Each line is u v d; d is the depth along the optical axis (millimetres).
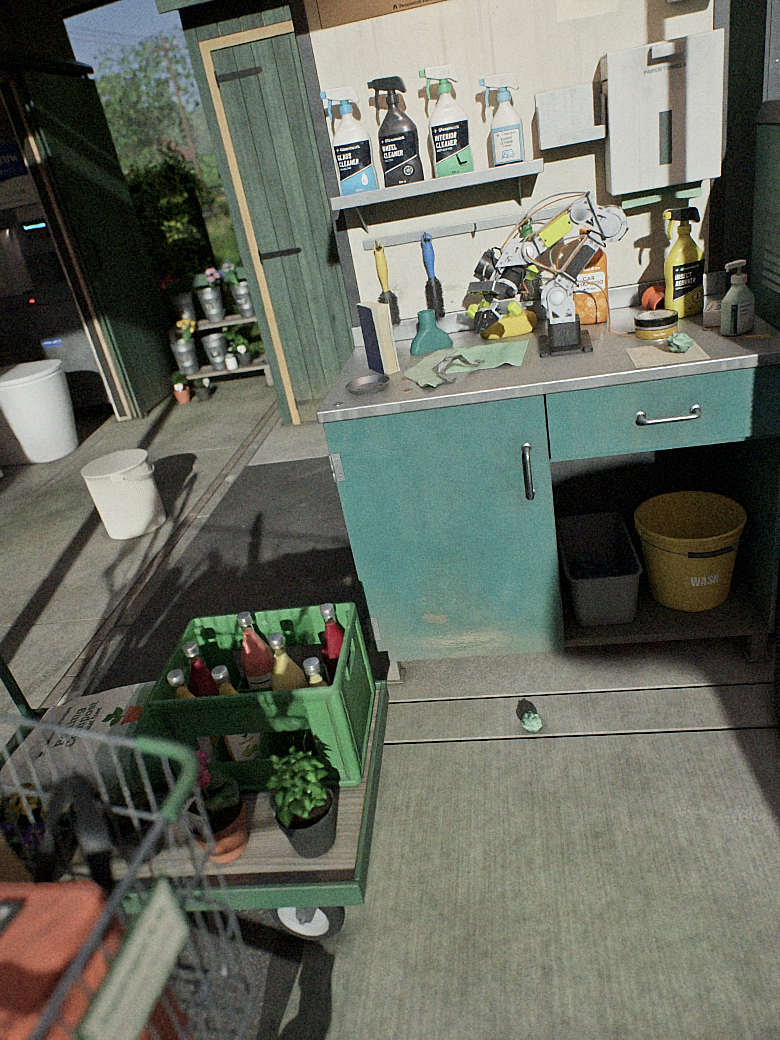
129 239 5300
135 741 781
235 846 1415
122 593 2977
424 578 1966
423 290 2190
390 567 1963
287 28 3547
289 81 3651
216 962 763
